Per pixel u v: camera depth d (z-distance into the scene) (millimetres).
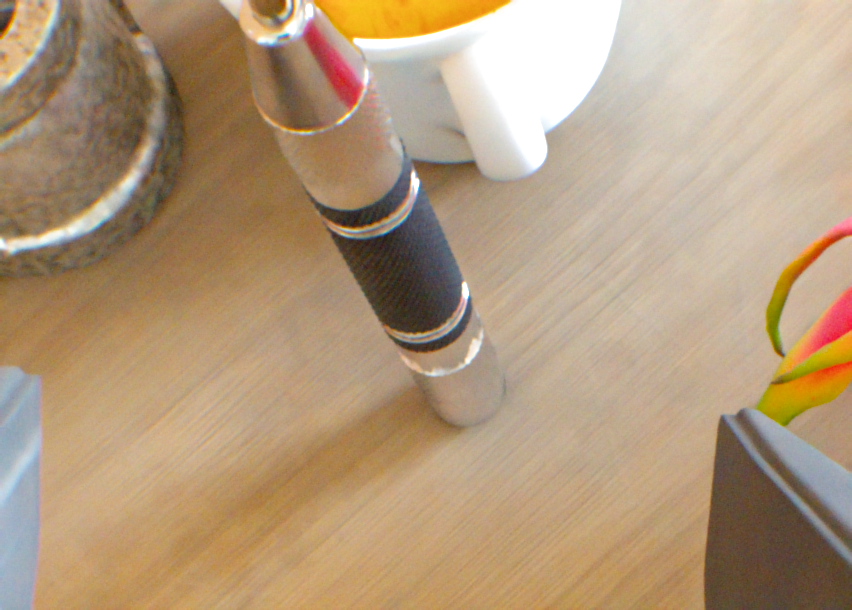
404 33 301
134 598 323
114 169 326
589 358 323
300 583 320
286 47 220
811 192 326
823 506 118
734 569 134
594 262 327
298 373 329
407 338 288
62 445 331
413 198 258
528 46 294
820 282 322
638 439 319
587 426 321
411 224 260
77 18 307
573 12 295
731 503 136
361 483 323
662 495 316
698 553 313
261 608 320
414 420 325
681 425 319
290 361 330
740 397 319
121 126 323
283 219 336
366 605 318
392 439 324
